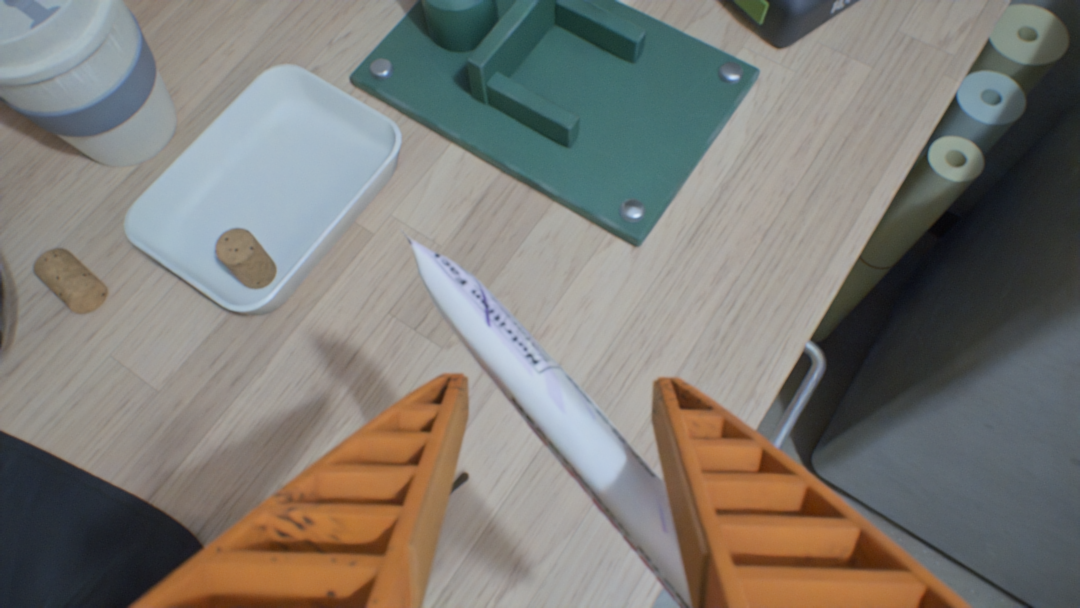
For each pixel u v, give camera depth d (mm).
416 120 502
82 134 453
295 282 448
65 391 445
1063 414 722
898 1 527
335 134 500
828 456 1164
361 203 463
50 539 412
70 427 437
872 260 1070
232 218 479
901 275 1401
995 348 720
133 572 395
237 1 551
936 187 891
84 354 453
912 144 485
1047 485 842
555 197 472
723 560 108
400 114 509
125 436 434
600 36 498
